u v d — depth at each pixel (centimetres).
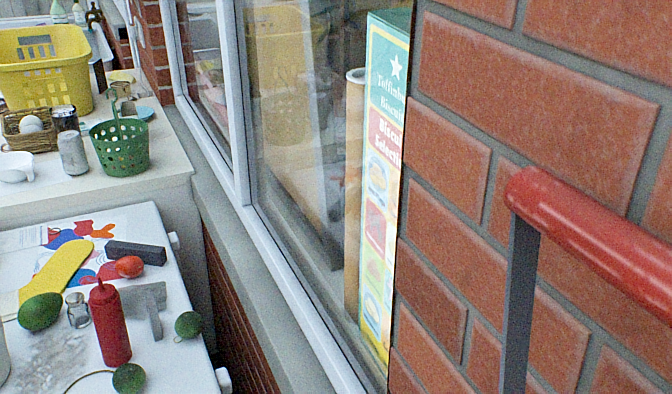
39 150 188.3
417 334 59.5
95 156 187.5
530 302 36.1
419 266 56.0
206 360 121.8
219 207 163.1
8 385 117.7
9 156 177.7
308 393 108.1
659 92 29.9
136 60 343.1
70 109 183.4
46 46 235.9
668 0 28.1
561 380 40.6
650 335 33.0
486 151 42.9
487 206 44.7
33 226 164.7
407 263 58.2
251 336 150.2
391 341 67.3
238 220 157.3
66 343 126.7
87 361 122.2
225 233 152.2
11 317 133.3
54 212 168.7
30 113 200.9
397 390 67.4
